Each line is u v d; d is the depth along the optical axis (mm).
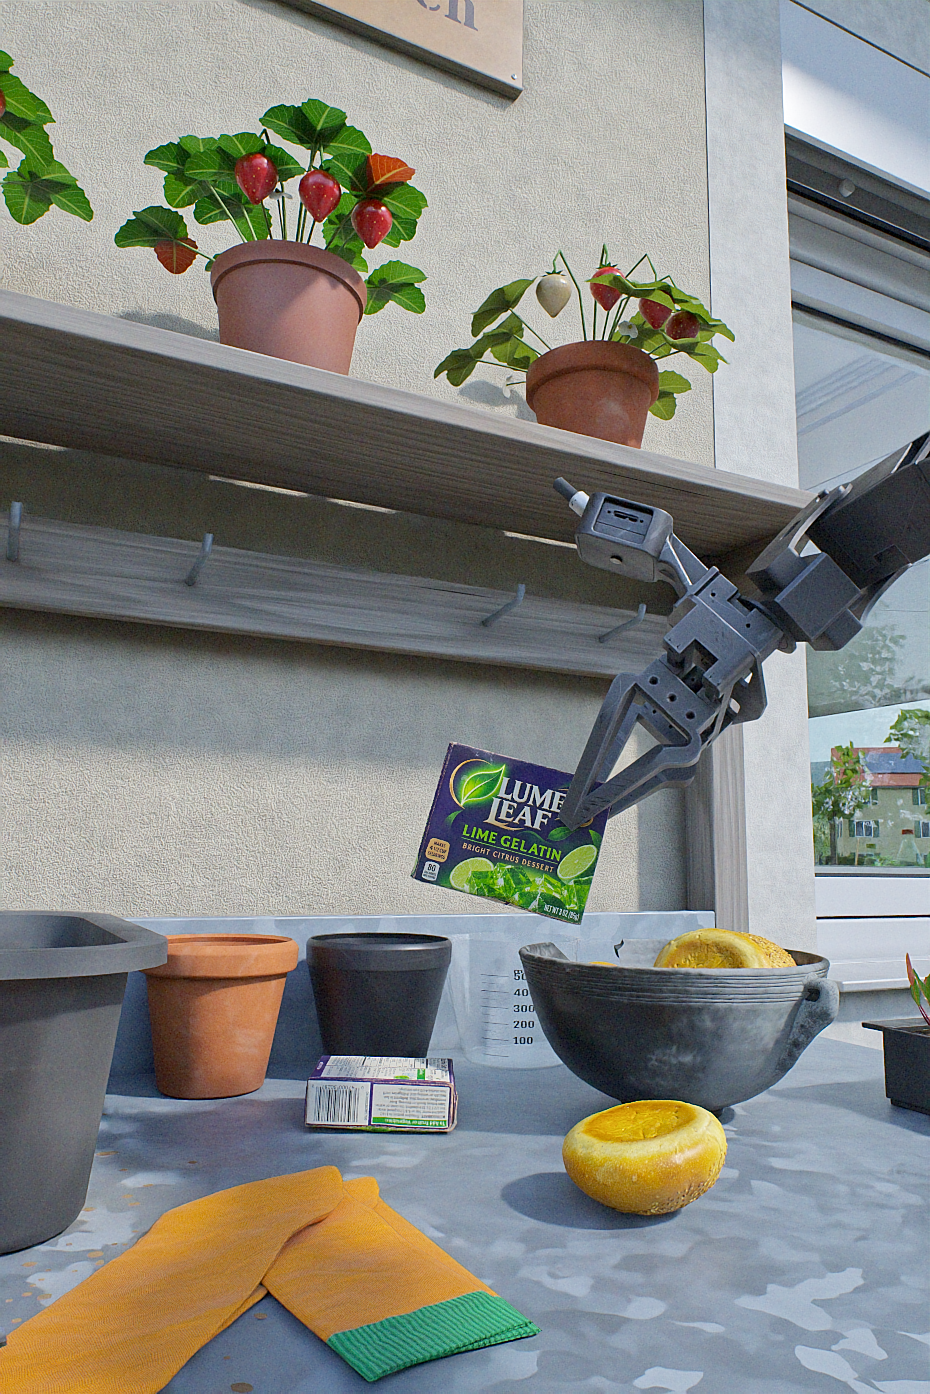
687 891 986
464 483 828
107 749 766
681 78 1176
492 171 1024
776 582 464
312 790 837
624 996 546
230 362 645
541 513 897
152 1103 608
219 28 901
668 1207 418
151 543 760
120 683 777
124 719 775
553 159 1065
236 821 804
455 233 990
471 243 998
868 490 456
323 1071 568
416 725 891
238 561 790
